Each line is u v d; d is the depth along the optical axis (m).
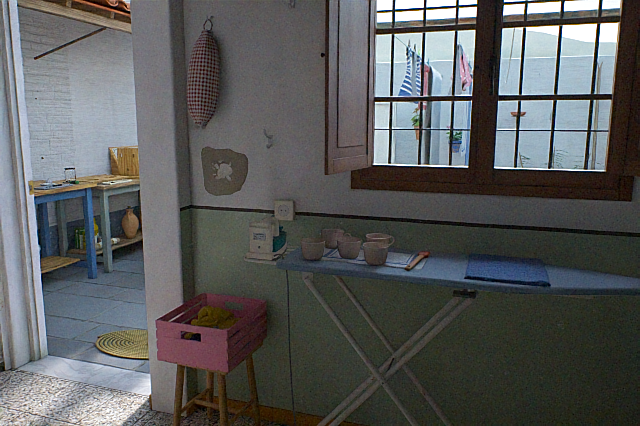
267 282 2.352
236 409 2.261
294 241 2.278
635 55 1.715
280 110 2.203
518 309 2.014
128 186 5.064
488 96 1.917
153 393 2.538
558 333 1.980
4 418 2.479
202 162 2.362
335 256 1.941
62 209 4.934
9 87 2.804
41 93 4.738
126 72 5.808
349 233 2.191
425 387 2.188
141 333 3.450
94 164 5.422
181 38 2.274
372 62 2.011
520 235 1.969
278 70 2.177
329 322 2.286
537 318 1.996
